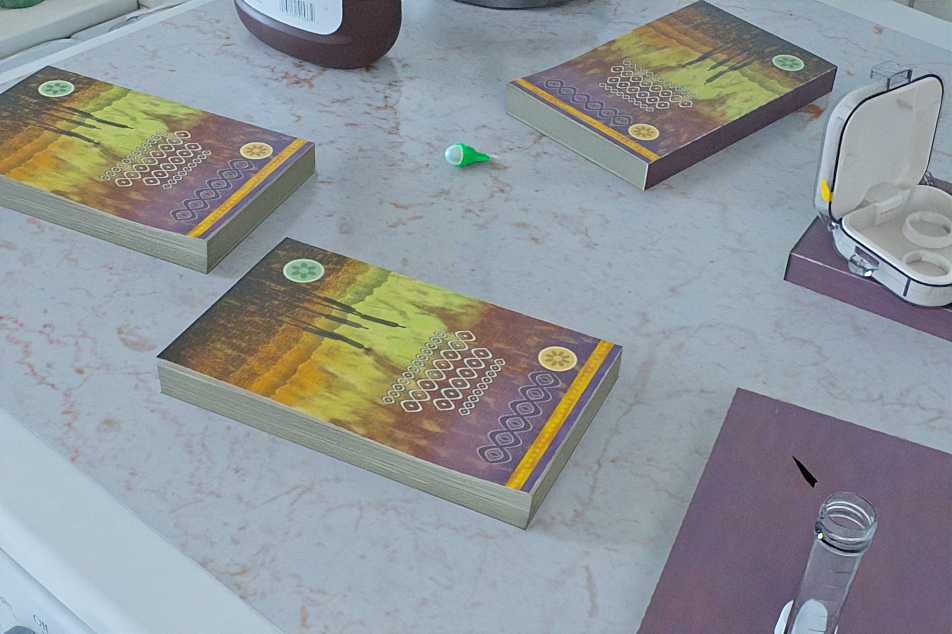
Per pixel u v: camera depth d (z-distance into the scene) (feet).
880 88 2.168
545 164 2.541
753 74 2.720
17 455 1.901
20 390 1.998
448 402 1.933
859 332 2.198
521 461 1.844
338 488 1.877
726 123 2.574
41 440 1.926
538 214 2.413
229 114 2.624
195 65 2.765
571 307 2.212
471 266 2.285
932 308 2.171
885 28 3.043
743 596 1.678
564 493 1.890
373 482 1.889
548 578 1.771
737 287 2.275
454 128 2.624
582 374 1.992
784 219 2.438
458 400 1.938
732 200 2.477
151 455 1.908
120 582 1.737
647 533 1.840
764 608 1.666
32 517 1.814
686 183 2.514
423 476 1.862
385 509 1.851
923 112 2.283
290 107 2.655
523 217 2.403
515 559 1.793
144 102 2.528
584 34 2.951
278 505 1.847
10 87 2.540
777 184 2.526
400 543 1.805
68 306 2.152
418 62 2.819
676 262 2.322
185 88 2.692
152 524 1.810
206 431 1.950
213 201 2.287
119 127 2.452
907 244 2.262
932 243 2.252
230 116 2.619
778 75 2.724
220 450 1.922
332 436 1.897
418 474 1.864
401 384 1.956
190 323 2.134
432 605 1.728
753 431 1.906
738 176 2.541
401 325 2.058
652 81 2.680
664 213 2.434
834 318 2.223
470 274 2.268
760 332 2.186
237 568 1.759
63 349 2.072
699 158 2.565
